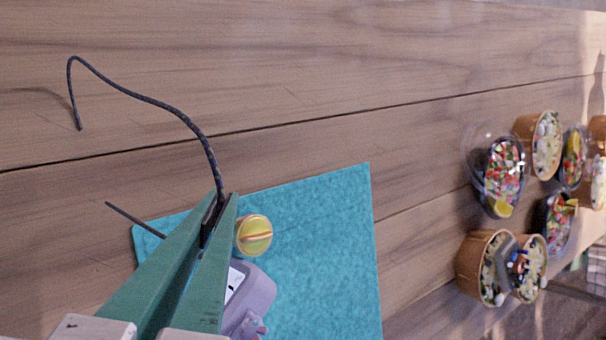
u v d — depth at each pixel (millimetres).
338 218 630
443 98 799
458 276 847
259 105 533
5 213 376
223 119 504
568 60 1126
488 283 822
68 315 103
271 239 510
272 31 536
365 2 635
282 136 560
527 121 936
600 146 1223
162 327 134
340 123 623
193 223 166
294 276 586
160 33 449
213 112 495
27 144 383
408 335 772
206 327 112
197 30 475
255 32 521
